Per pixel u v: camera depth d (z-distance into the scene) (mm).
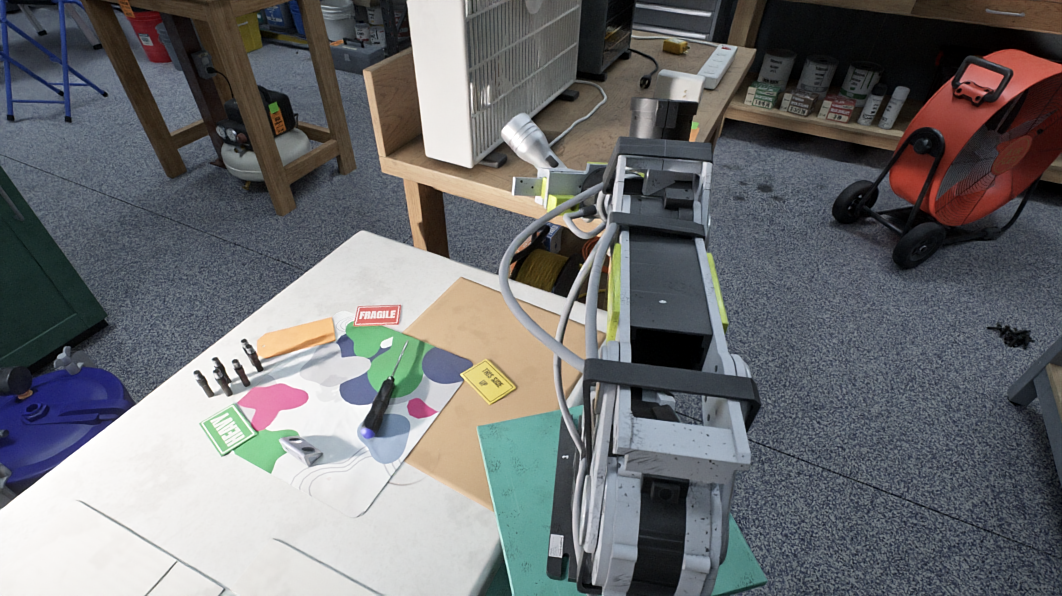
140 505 664
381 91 1014
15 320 1620
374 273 1003
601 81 1413
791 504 1464
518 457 679
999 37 2789
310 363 836
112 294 2047
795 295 2106
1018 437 1635
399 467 708
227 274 2146
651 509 292
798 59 3248
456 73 911
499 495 641
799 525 1421
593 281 352
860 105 2985
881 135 2756
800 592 1297
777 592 1297
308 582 598
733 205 2588
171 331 1908
